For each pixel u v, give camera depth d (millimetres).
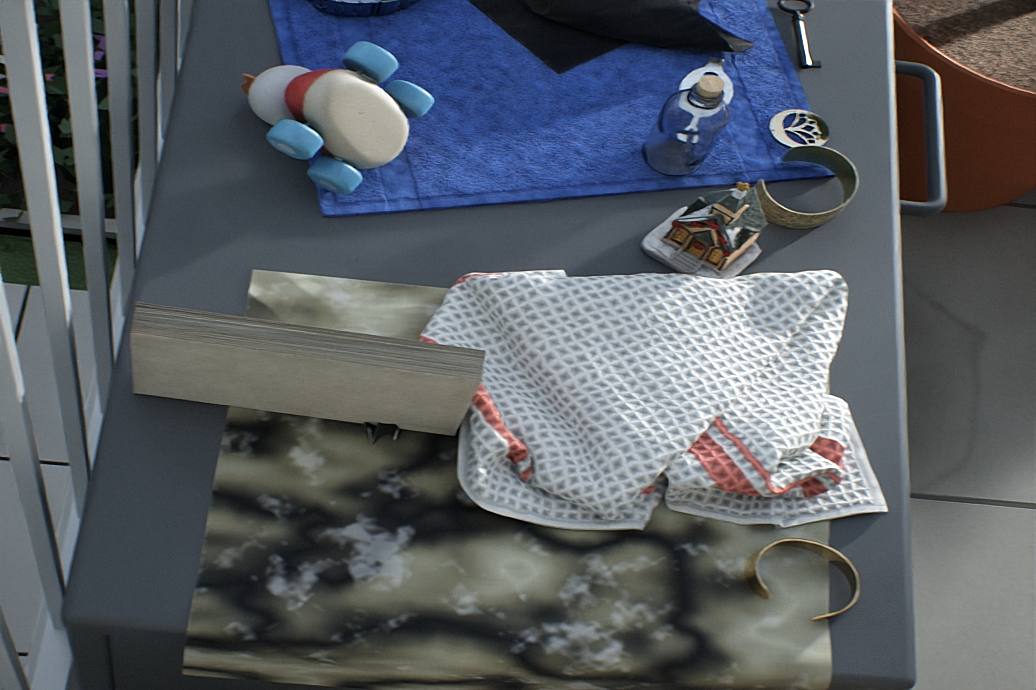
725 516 1070
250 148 1158
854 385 1132
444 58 1210
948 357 1774
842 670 1036
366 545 1033
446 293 1123
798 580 1059
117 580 1003
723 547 1063
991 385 1764
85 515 1022
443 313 1091
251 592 1009
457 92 1197
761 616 1045
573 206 1170
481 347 1091
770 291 1124
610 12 1223
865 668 1039
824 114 1236
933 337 1783
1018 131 1638
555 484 1044
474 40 1221
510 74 1211
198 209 1130
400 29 1217
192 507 1030
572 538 1052
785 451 1050
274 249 1123
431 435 1073
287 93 1103
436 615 1017
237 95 1177
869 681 1037
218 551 1019
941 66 1583
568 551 1048
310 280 1114
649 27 1225
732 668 1026
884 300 1167
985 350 1784
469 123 1186
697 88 1108
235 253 1117
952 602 1643
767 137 1215
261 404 1055
